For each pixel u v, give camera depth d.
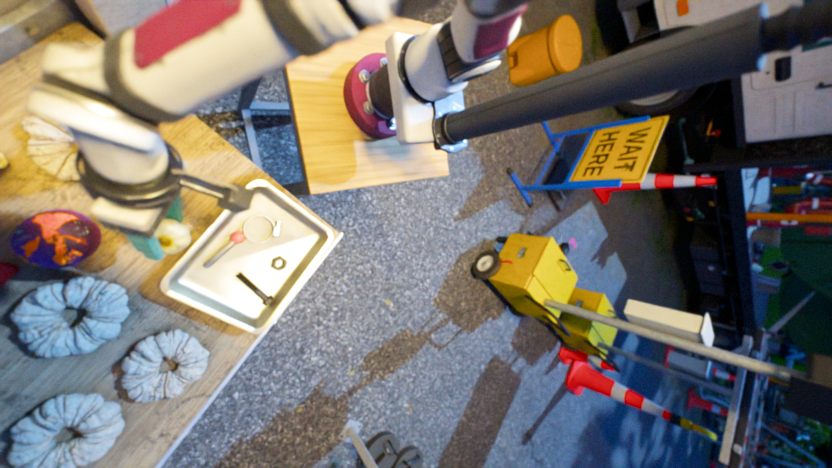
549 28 1.958
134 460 0.470
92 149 0.205
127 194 0.249
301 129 0.575
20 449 0.387
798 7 0.219
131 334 0.458
